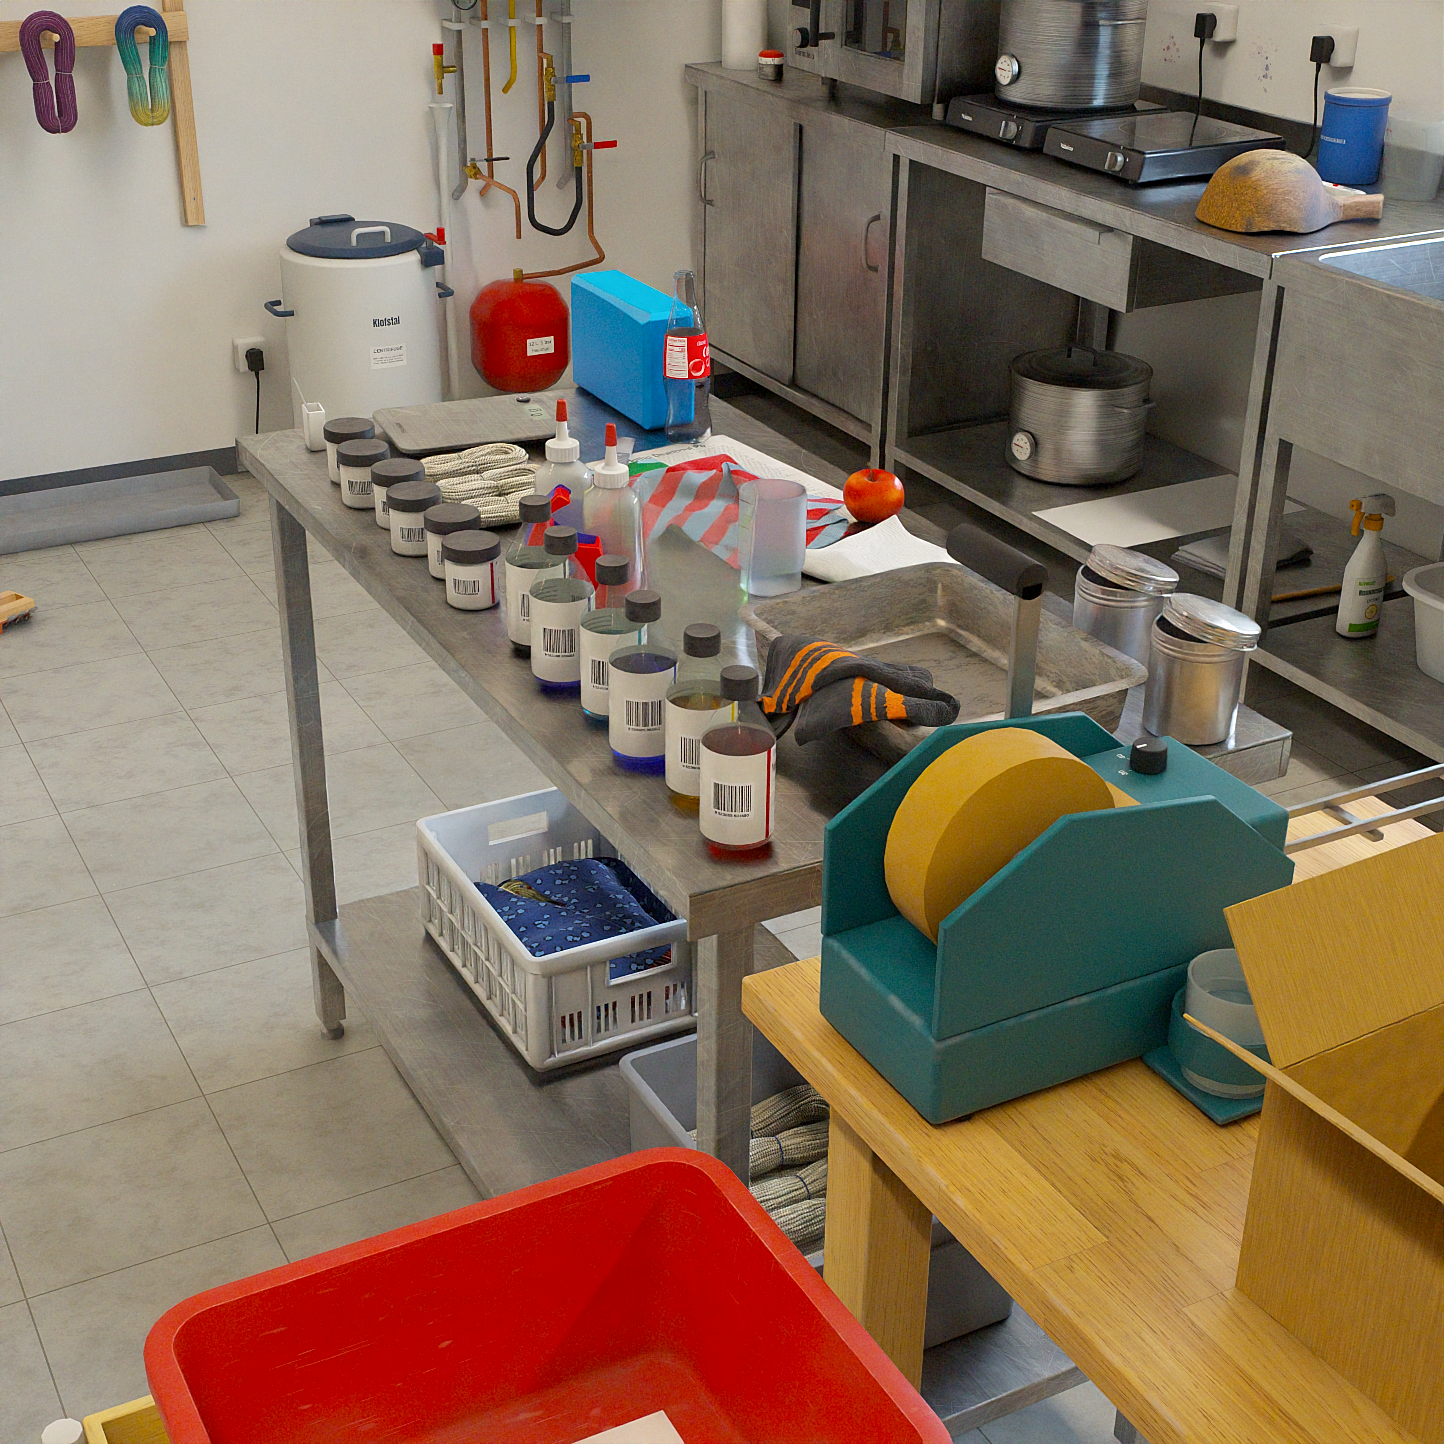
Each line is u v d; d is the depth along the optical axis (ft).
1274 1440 3.714
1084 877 4.380
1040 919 4.367
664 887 5.522
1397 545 13.863
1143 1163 4.405
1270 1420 3.757
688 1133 7.722
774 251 16.627
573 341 9.124
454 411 8.716
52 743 12.553
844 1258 5.216
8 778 12.150
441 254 15.412
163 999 10.131
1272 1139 3.874
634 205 17.568
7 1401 7.766
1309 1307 3.891
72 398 15.990
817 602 6.623
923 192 15.078
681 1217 4.009
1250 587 12.324
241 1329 3.656
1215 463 15.299
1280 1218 3.905
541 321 16.638
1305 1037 3.889
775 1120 7.839
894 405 15.476
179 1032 9.885
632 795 5.842
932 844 4.376
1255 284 13.177
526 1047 8.512
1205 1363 3.882
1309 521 14.248
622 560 6.090
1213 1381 3.841
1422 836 5.673
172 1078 9.560
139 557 15.221
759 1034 7.865
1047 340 16.152
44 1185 8.876
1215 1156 4.429
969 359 15.872
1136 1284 4.072
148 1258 8.471
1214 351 15.240
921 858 4.402
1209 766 4.838
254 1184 8.892
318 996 9.731
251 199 16.027
